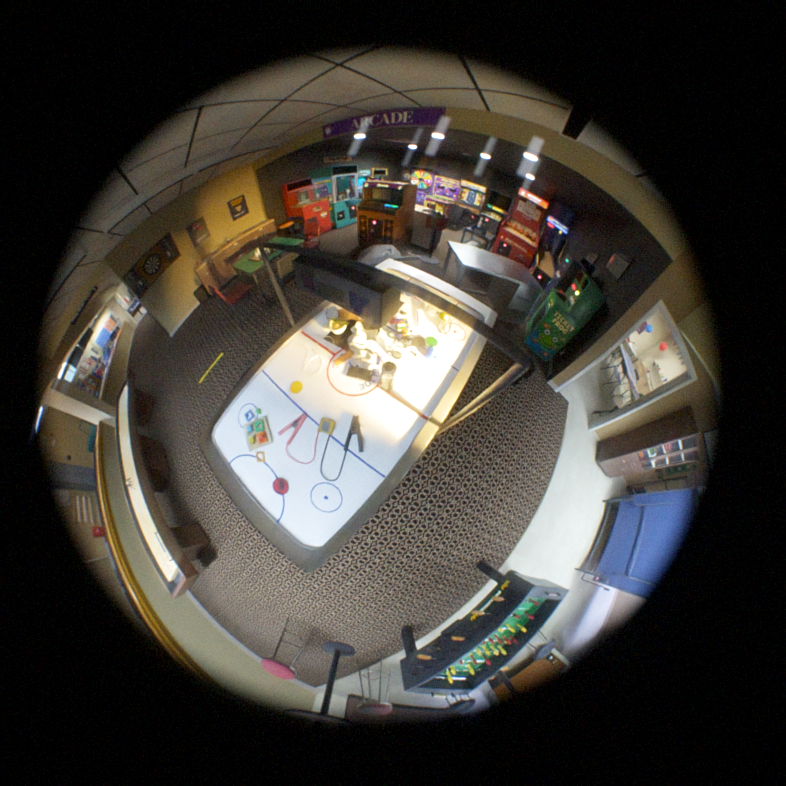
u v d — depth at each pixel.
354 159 2.419
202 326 2.364
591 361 1.185
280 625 0.572
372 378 1.113
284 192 2.194
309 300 2.437
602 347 0.955
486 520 1.352
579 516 1.084
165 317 1.960
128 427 0.761
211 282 2.386
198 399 1.804
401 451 0.951
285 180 1.987
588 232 0.934
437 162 2.668
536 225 2.674
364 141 1.497
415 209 2.392
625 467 0.763
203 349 2.141
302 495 0.839
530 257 2.640
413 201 2.112
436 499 1.485
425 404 1.054
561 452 1.572
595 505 1.064
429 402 1.059
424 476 1.578
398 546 1.291
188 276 2.003
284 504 0.808
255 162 1.037
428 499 1.487
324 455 0.934
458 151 1.413
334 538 0.724
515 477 1.518
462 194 3.203
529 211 2.439
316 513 0.802
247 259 1.915
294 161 1.609
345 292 0.530
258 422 0.967
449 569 1.133
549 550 0.979
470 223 4.016
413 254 3.020
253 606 0.664
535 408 1.833
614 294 0.631
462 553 1.211
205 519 1.162
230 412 1.003
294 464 0.906
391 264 1.561
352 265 0.467
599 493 1.137
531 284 1.494
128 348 2.308
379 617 0.829
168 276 1.519
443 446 1.689
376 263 2.371
